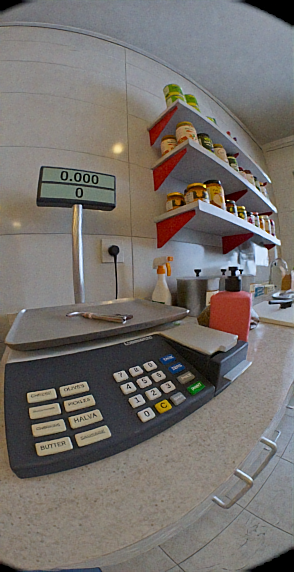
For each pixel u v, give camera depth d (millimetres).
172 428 152
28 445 91
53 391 148
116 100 543
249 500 288
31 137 408
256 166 801
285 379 188
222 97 1003
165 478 90
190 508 56
